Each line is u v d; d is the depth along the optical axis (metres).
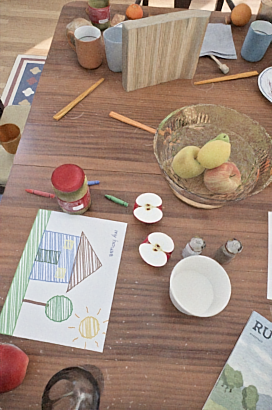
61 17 1.068
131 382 0.531
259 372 0.542
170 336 0.571
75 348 0.554
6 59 2.095
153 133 0.819
